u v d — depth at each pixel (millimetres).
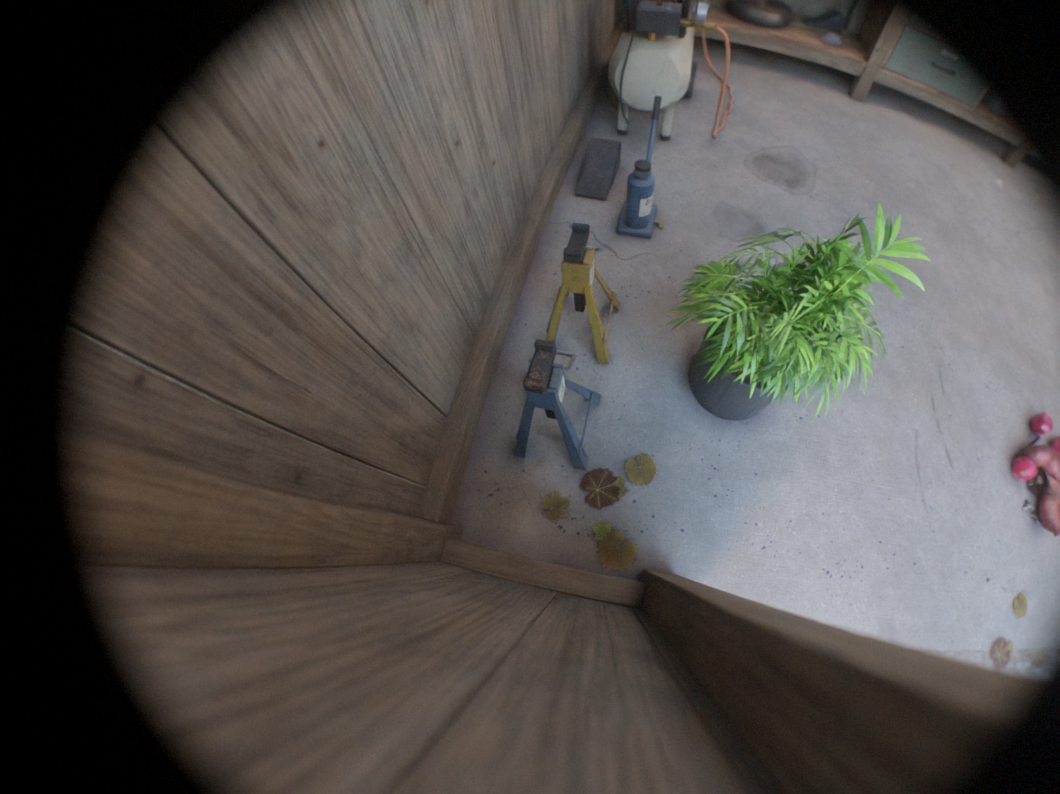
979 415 815
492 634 304
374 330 471
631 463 803
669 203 1049
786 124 1219
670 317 917
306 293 339
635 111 1231
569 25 833
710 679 245
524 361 888
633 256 982
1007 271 991
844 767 94
